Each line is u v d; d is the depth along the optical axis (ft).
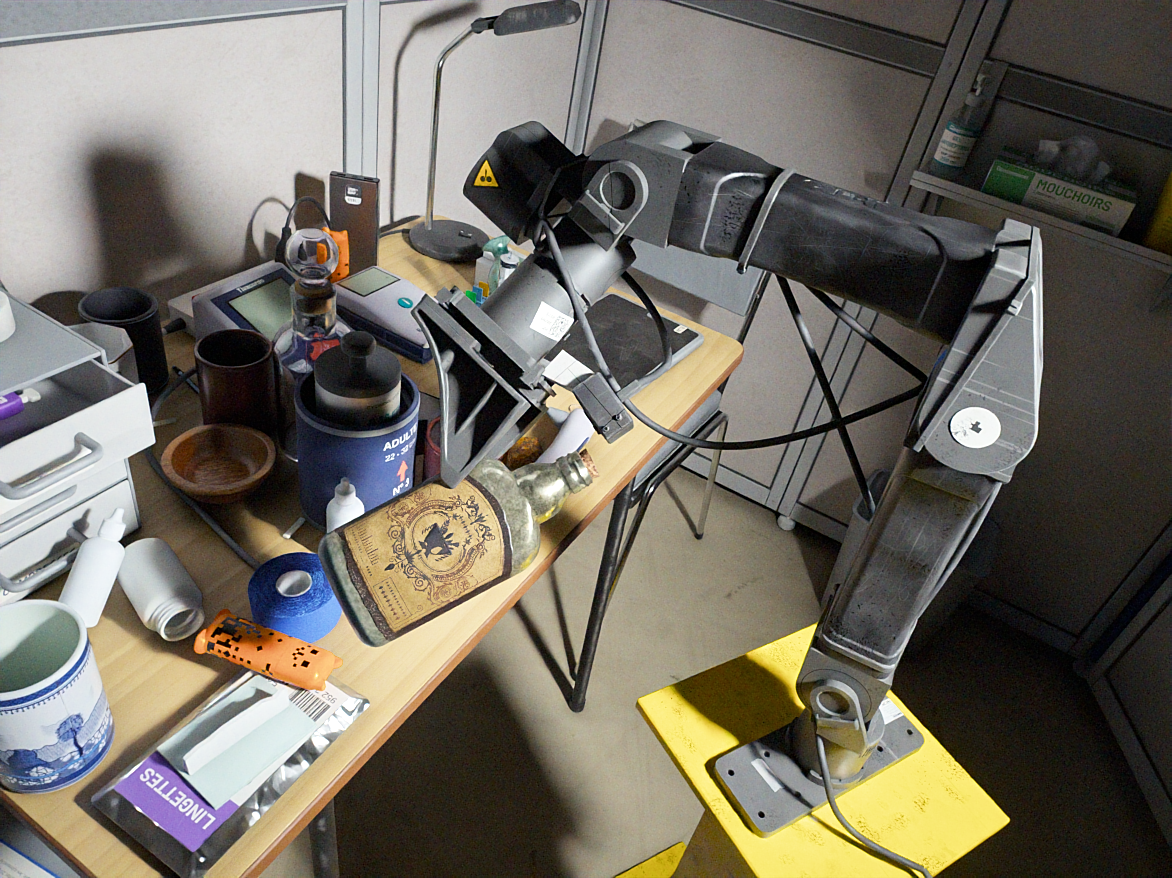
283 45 3.571
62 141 2.933
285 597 2.249
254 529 2.593
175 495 2.650
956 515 1.726
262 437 2.754
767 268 1.668
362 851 4.222
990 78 4.417
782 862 2.112
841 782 2.255
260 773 1.909
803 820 2.214
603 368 1.947
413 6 4.140
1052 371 5.204
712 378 3.770
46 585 2.299
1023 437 1.521
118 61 2.982
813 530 6.831
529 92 5.369
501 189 1.846
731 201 1.620
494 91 5.037
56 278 3.134
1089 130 4.534
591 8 5.539
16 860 2.551
